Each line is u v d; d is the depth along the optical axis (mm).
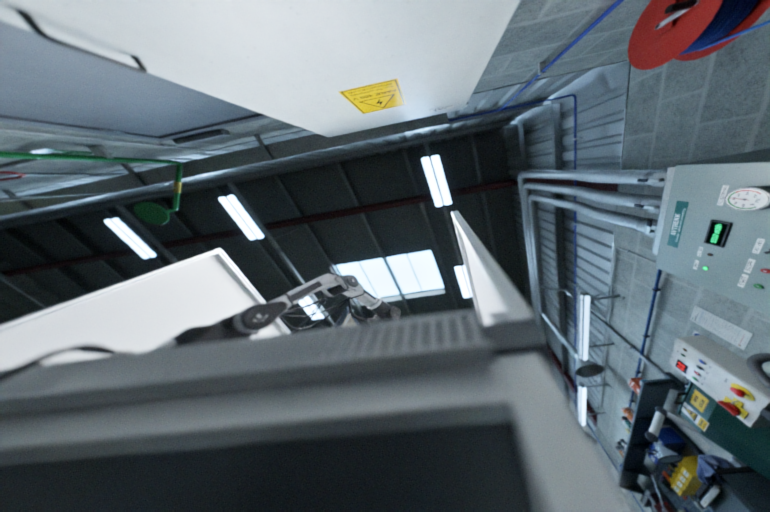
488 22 465
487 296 539
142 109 965
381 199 5013
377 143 3300
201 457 274
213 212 5138
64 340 504
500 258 5773
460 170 4724
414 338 181
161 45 364
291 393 181
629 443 2416
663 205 1062
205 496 339
